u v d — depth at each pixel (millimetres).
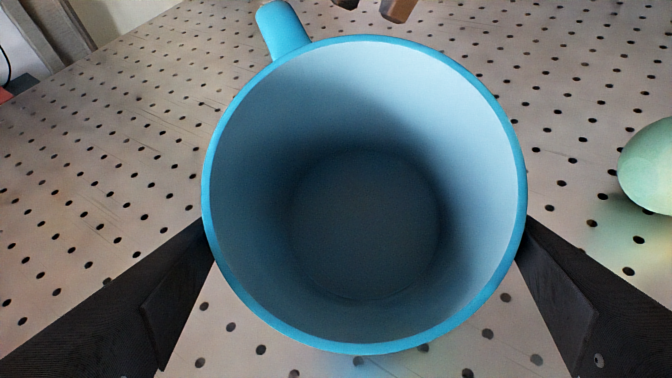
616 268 232
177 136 381
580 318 81
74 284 283
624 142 294
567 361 86
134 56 509
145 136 389
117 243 302
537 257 101
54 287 284
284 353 228
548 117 324
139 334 81
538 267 100
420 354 217
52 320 266
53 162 383
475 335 219
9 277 296
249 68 446
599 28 396
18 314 273
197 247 108
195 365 232
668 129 222
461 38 422
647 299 78
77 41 1351
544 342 211
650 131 230
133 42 537
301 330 101
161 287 89
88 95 459
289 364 224
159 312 87
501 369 206
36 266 299
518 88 353
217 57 474
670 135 219
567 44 386
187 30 537
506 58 386
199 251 109
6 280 295
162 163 358
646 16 398
